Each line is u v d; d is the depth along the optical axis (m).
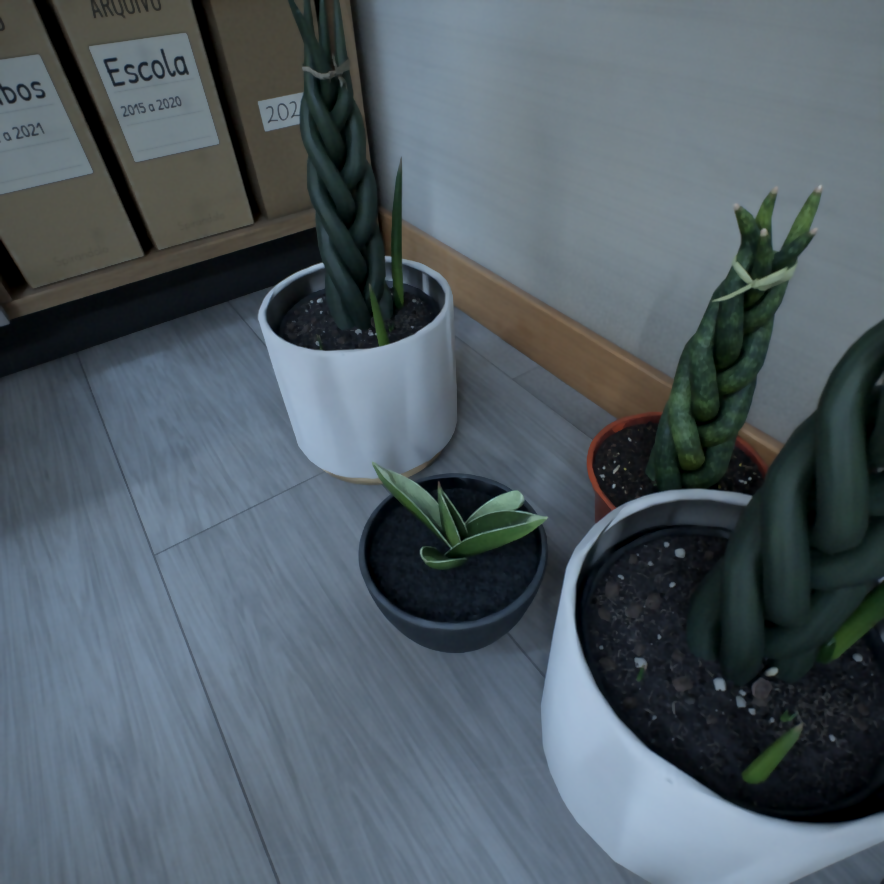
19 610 0.429
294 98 0.638
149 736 0.359
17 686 0.386
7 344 0.636
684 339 0.458
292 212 0.710
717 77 0.351
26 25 0.484
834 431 0.156
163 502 0.502
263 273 0.762
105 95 0.543
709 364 0.304
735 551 0.207
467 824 0.317
